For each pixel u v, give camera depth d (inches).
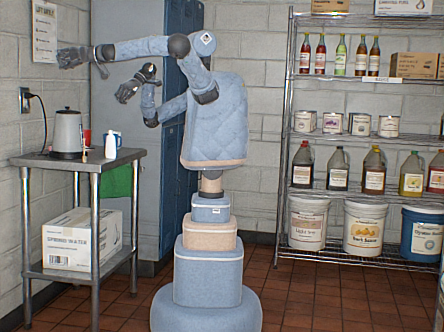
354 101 151.86
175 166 137.18
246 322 98.42
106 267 104.87
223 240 98.67
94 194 95.32
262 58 155.31
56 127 97.50
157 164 126.80
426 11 128.35
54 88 111.37
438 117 147.90
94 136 129.01
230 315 97.20
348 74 151.06
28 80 101.57
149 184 128.00
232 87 91.78
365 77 129.95
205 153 93.22
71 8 115.98
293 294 125.54
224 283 98.48
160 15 121.11
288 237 148.41
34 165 95.57
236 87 91.93
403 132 150.42
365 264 149.03
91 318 99.49
